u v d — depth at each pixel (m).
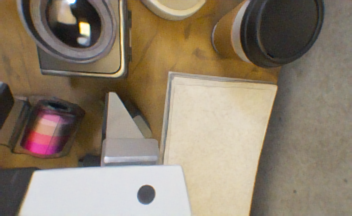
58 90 0.246
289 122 0.290
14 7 0.220
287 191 0.289
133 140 0.091
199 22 0.260
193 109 0.266
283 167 0.296
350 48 0.228
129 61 0.245
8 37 0.225
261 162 0.338
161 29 0.252
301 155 0.270
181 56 0.266
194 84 0.259
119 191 0.069
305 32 0.179
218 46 0.243
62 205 0.063
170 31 0.255
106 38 0.157
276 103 0.314
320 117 0.250
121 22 0.167
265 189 0.328
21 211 0.061
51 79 0.242
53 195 0.064
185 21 0.256
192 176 0.294
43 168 0.267
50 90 0.245
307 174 0.262
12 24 0.223
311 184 0.257
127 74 0.240
